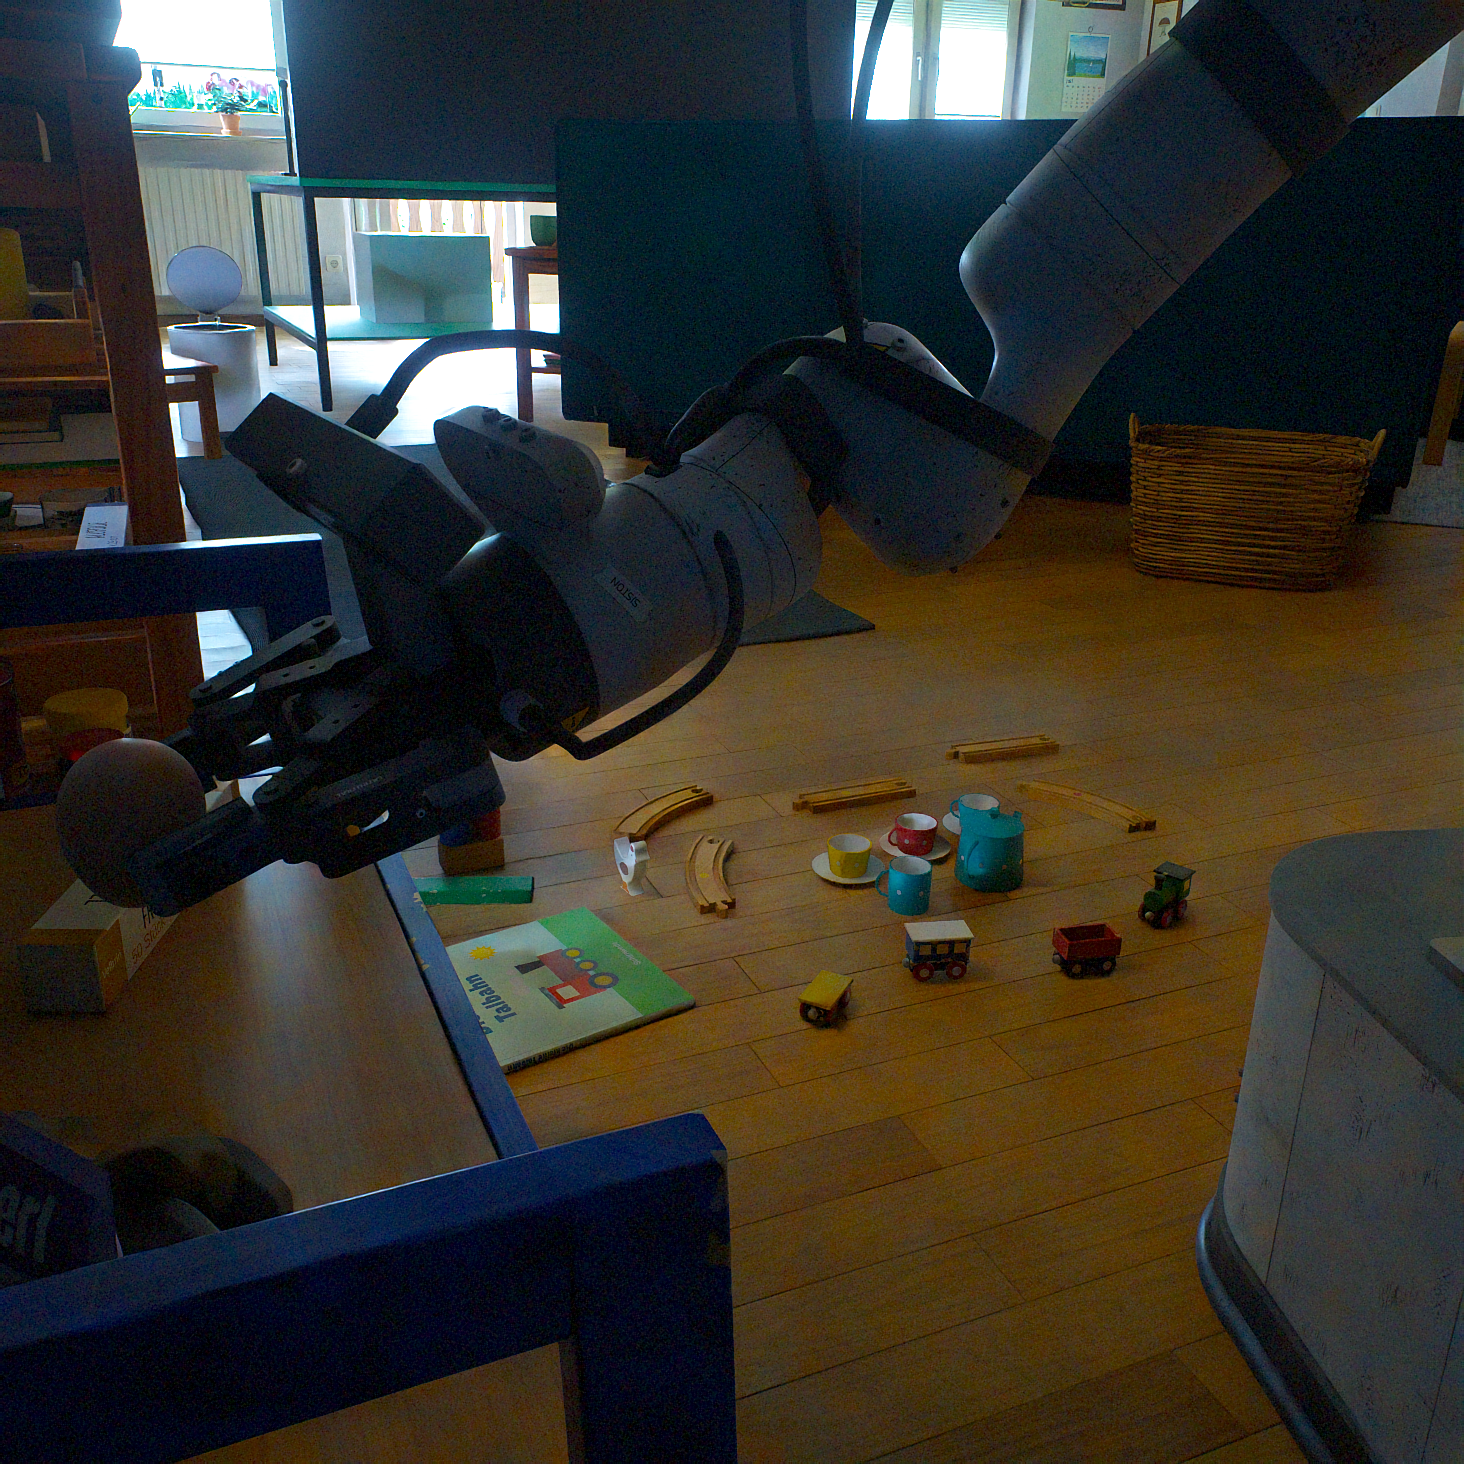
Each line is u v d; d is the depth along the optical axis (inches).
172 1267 12.73
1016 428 20.37
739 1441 33.26
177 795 16.82
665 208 133.40
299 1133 25.02
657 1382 14.96
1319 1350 32.65
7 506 85.77
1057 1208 41.08
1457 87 264.67
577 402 143.62
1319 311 115.95
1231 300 118.04
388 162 171.42
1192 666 88.55
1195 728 78.21
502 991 50.71
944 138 122.23
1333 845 37.09
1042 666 88.00
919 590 104.31
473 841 60.07
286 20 162.06
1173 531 106.72
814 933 55.79
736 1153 43.02
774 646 90.84
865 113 20.26
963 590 104.53
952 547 21.24
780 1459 32.83
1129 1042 49.10
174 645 51.62
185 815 16.83
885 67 315.22
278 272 271.01
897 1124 44.51
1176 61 18.98
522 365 171.21
